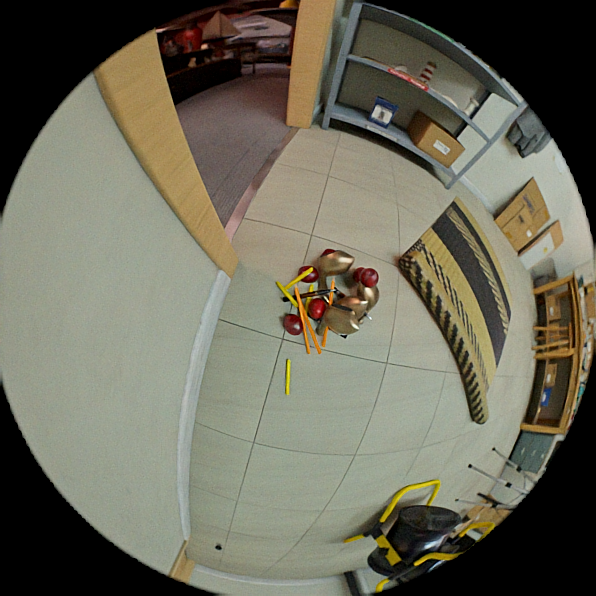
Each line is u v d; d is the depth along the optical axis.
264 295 0.444
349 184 0.561
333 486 0.333
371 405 0.405
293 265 0.468
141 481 0.106
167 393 0.244
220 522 0.238
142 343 0.173
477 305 0.518
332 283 0.425
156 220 0.149
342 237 0.502
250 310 0.433
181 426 0.289
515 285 0.646
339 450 0.369
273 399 0.391
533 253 0.573
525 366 0.512
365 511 0.294
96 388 0.086
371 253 0.500
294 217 0.502
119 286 0.121
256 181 0.521
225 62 0.665
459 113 0.210
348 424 0.389
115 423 0.103
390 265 0.499
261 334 0.423
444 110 0.348
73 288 0.062
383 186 0.584
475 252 0.591
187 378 0.318
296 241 0.484
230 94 0.815
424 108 0.427
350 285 0.471
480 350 0.474
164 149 0.096
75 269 0.062
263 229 0.484
